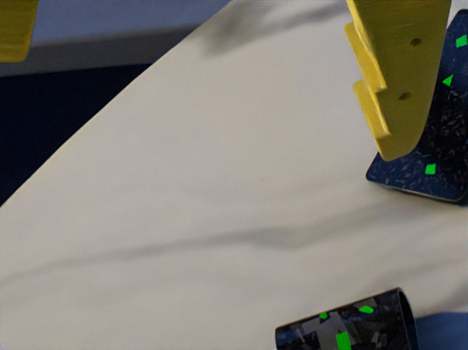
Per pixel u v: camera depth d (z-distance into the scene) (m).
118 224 0.300
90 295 0.285
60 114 0.928
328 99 0.298
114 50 0.775
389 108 0.162
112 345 0.269
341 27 0.318
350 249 0.256
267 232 0.272
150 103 0.333
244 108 0.311
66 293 0.289
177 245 0.284
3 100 0.946
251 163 0.293
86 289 0.287
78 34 0.785
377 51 0.154
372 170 0.266
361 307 0.230
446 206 0.253
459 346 0.225
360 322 0.229
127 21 0.767
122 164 0.318
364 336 0.227
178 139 0.314
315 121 0.294
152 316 0.270
